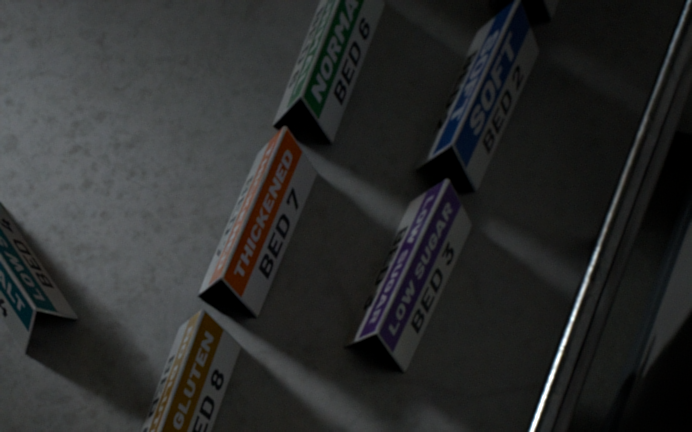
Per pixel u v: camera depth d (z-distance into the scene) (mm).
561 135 839
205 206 853
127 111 878
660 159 829
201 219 851
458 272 823
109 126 876
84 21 899
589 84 846
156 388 825
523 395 798
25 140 880
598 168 831
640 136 780
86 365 834
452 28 867
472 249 826
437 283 811
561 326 807
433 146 826
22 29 903
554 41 857
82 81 887
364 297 825
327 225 841
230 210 851
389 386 809
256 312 826
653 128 780
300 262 836
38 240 860
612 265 766
